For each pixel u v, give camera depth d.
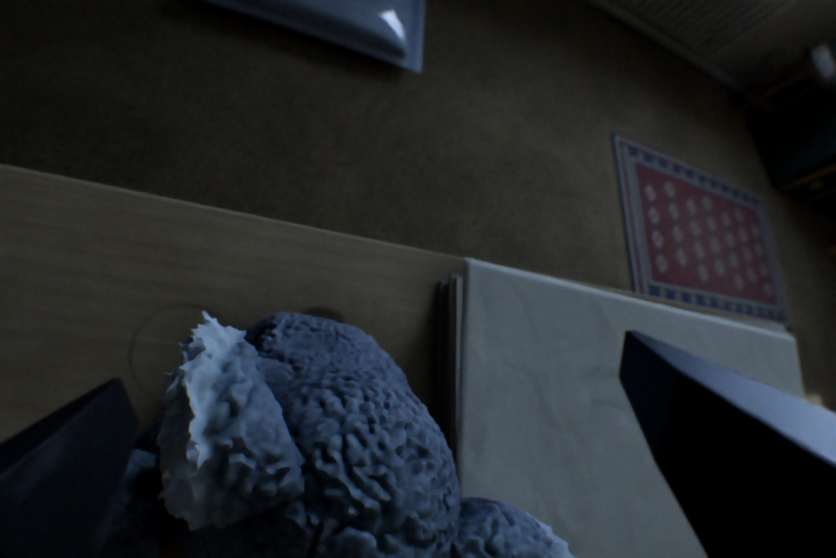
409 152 1.338
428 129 1.398
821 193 2.486
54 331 0.236
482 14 1.699
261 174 1.112
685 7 1.960
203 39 1.148
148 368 0.254
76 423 0.057
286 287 0.306
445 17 1.598
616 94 1.946
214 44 1.159
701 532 0.059
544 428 0.330
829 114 2.154
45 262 0.243
